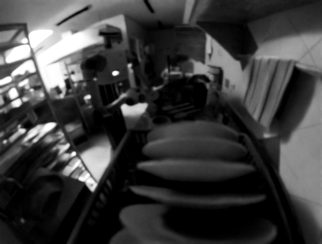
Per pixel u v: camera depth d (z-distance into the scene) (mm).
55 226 304
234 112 631
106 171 347
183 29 1082
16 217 310
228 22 376
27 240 234
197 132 248
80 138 2188
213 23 416
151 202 339
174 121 716
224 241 105
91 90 800
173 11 2644
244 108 537
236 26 381
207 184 354
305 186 151
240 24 359
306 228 107
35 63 508
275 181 263
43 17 1031
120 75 920
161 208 280
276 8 119
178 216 237
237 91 602
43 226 299
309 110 149
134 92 716
